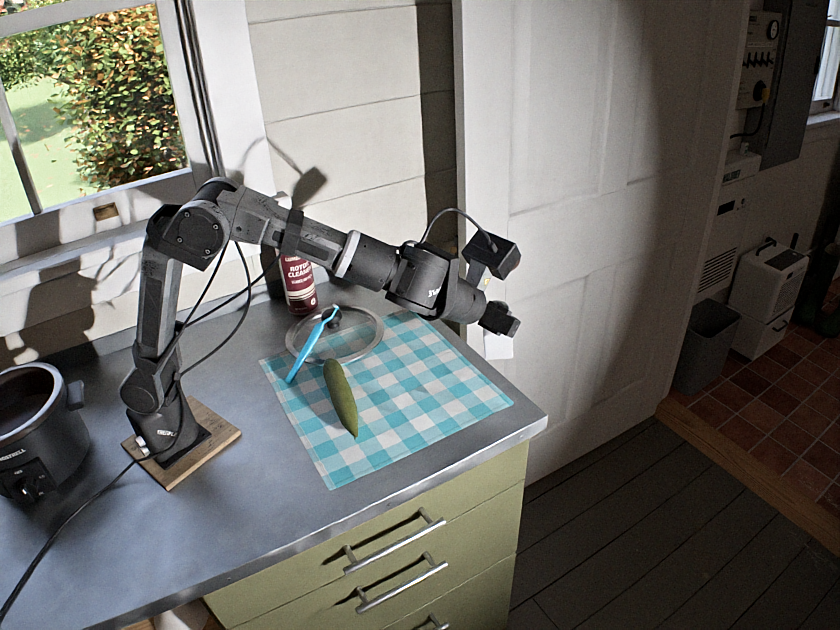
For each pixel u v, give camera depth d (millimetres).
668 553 1513
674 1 1107
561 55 1033
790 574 1386
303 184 1057
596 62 1084
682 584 1419
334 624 841
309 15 911
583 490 1747
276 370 926
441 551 900
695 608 1349
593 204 1279
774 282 2004
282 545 632
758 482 1692
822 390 2046
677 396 2097
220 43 835
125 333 988
